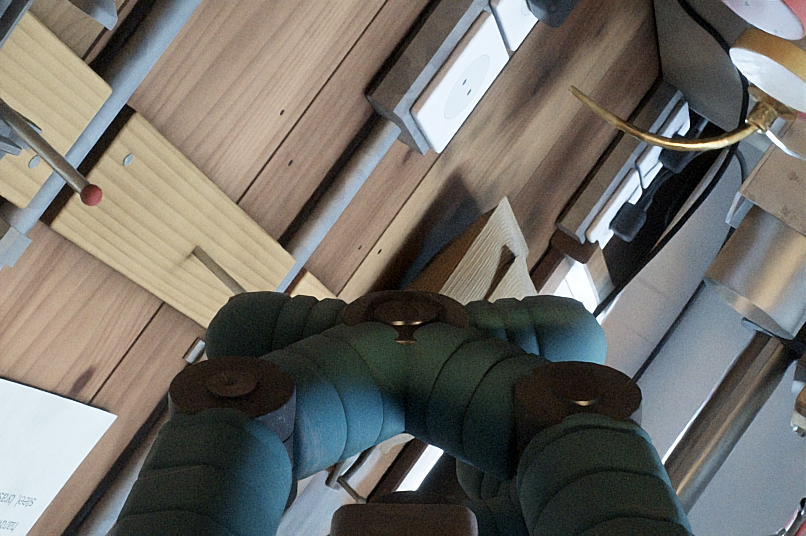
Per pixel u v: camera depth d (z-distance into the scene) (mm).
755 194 1311
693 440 1553
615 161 1763
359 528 166
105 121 818
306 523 1640
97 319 990
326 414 242
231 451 224
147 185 891
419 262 1450
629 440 228
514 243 1402
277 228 1139
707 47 1583
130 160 856
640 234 2183
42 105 760
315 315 260
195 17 878
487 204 1520
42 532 1106
